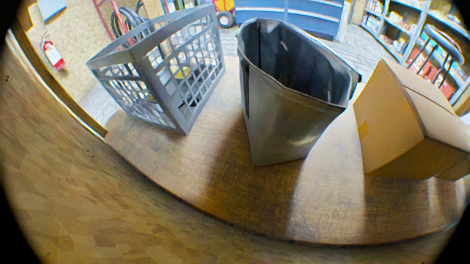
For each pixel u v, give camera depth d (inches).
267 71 16.93
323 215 8.62
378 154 8.40
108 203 4.66
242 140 14.19
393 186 7.91
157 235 4.94
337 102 6.95
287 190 10.61
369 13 58.07
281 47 13.16
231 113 16.52
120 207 5.28
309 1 37.69
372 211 7.35
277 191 10.69
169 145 14.56
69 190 2.66
